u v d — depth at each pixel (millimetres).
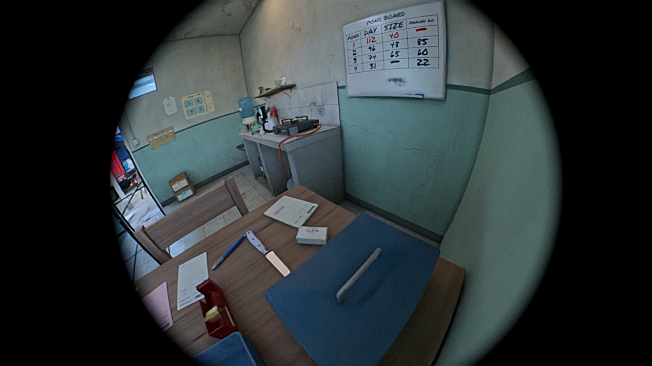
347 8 702
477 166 588
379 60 800
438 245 1077
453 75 571
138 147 1298
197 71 1642
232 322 178
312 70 1226
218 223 1499
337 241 264
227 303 220
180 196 1928
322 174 1357
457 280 228
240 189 2153
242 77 2291
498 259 150
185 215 357
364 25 712
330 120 1367
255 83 2127
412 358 134
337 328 141
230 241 370
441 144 807
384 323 140
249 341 152
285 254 339
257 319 202
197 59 1544
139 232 230
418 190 1064
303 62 1245
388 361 138
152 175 1595
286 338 178
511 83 212
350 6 681
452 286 221
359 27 740
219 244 358
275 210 471
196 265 286
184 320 164
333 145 1341
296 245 362
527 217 113
